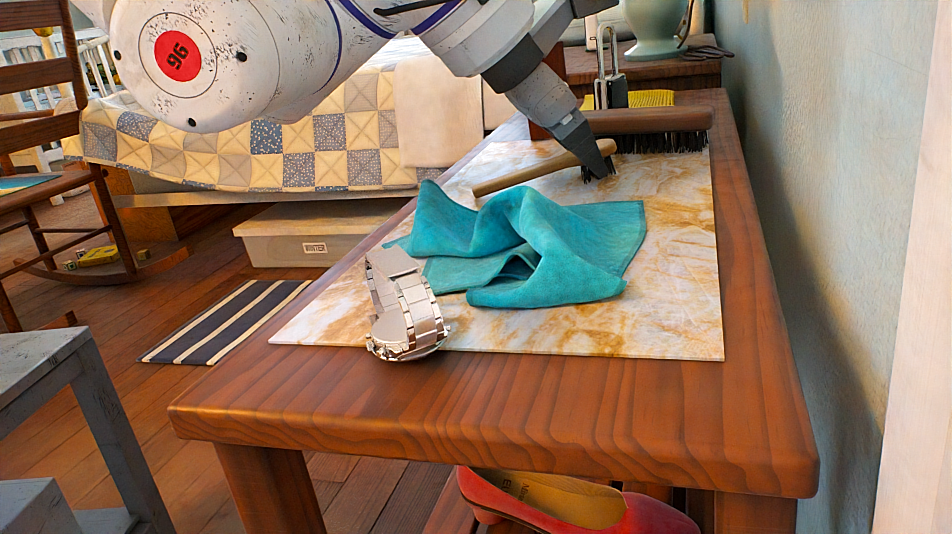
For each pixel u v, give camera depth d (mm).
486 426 302
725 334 349
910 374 203
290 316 440
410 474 1190
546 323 380
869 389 338
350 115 1874
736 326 355
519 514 593
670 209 531
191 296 2124
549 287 388
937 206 179
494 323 388
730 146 695
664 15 1128
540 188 632
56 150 3621
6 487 795
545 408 309
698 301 382
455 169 752
